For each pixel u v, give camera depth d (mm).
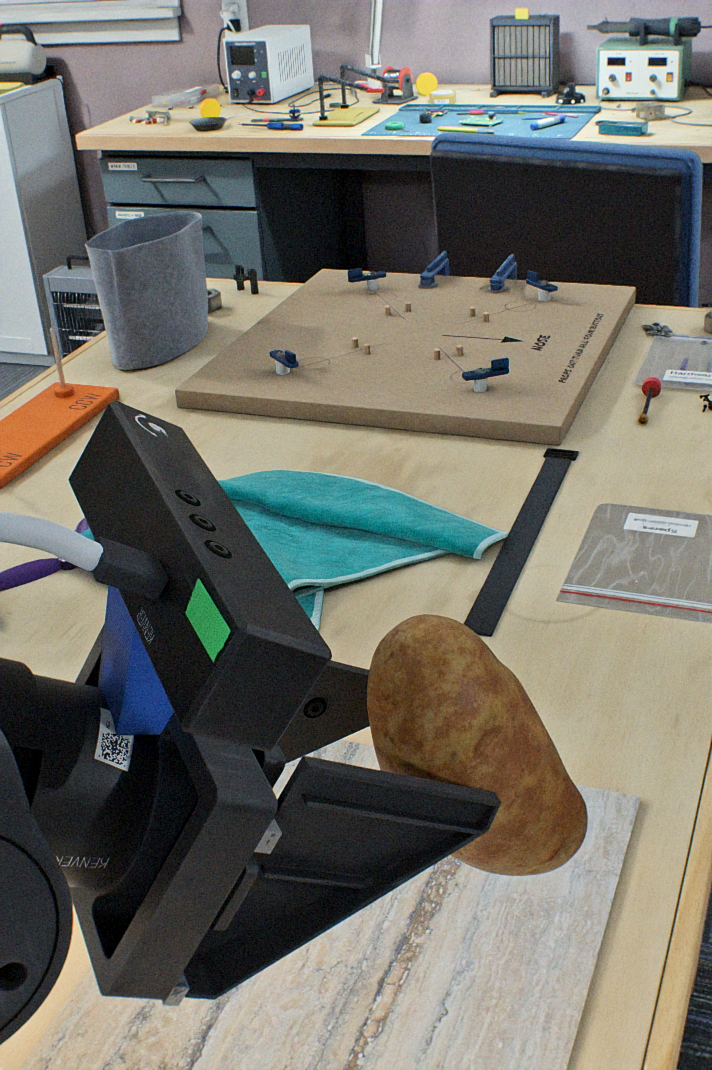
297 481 923
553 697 712
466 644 381
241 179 2757
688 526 871
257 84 2952
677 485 925
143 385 1167
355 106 2886
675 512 889
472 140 1857
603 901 571
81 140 2818
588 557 843
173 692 282
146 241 1258
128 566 293
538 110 2675
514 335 1167
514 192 1831
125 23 3294
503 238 1883
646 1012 519
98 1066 509
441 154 1866
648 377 1067
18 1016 248
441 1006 525
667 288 1777
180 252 1190
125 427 349
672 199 1701
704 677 719
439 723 370
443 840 376
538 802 394
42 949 247
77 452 1046
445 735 371
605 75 2723
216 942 360
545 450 991
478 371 1049
